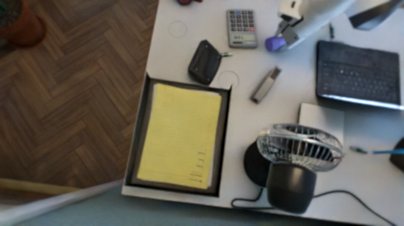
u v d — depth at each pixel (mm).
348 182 725
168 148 694
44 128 1383
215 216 742
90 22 1532
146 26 1558
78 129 1397
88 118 1414
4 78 1419
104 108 1433
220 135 721
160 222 588
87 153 1375
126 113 1438
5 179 1312
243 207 680
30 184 1315
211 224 636
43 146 1363
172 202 884
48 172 1338
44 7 1526
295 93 767
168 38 768
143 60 1512
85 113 1418
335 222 923
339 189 719
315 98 770
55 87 1433
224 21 796
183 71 750
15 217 443
